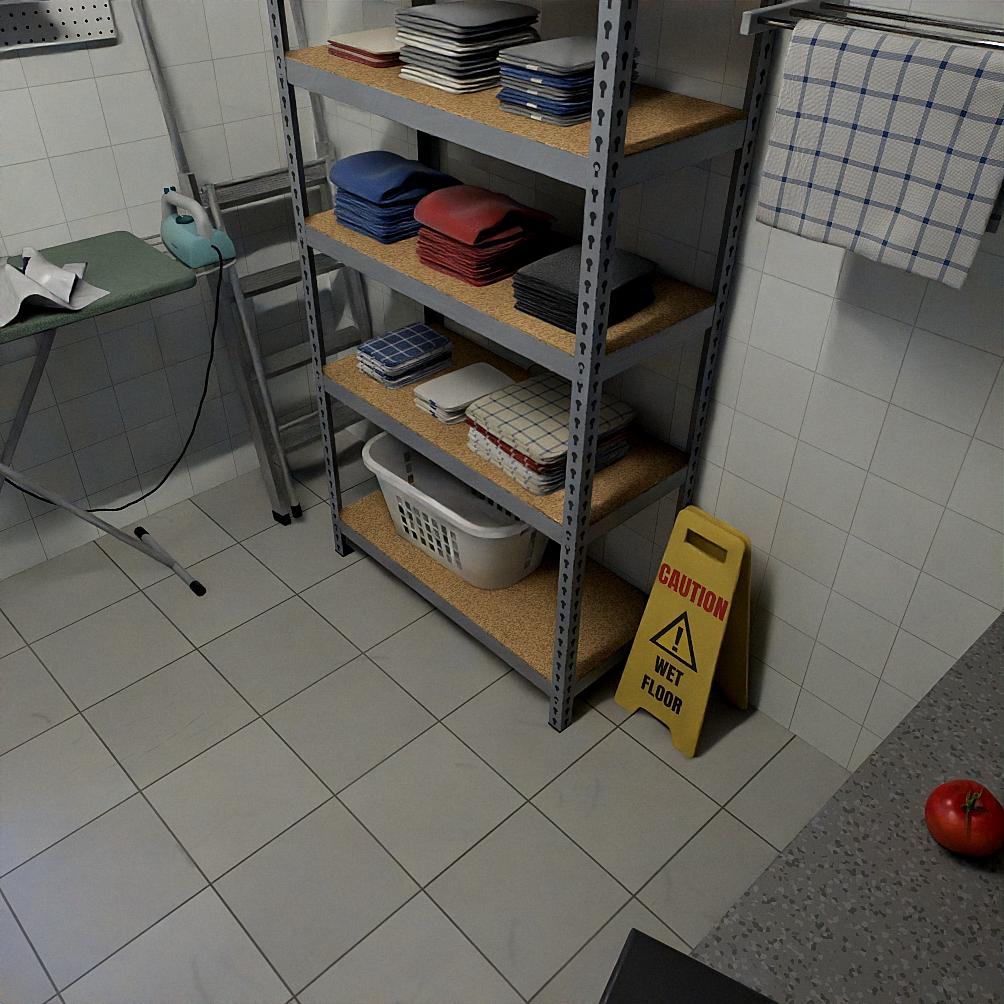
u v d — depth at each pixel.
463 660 2.390
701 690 2.077
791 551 1.996
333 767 2.125
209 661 2.374
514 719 2.242
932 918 0.919
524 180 2.119
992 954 0.893
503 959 1.788
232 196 2.417
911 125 1.226
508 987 1.748
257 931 1.824
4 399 2.380
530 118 1.590
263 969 1.768
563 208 2.067
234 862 1.938
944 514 1.700
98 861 1.937
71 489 2.620
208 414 2.819
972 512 1.659
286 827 2.003
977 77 1.151
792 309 1.751
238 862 1.938
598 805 2.058
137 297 2.047
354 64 1.860
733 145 1.622
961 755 1.073
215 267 2.423
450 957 1.789
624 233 1.970
